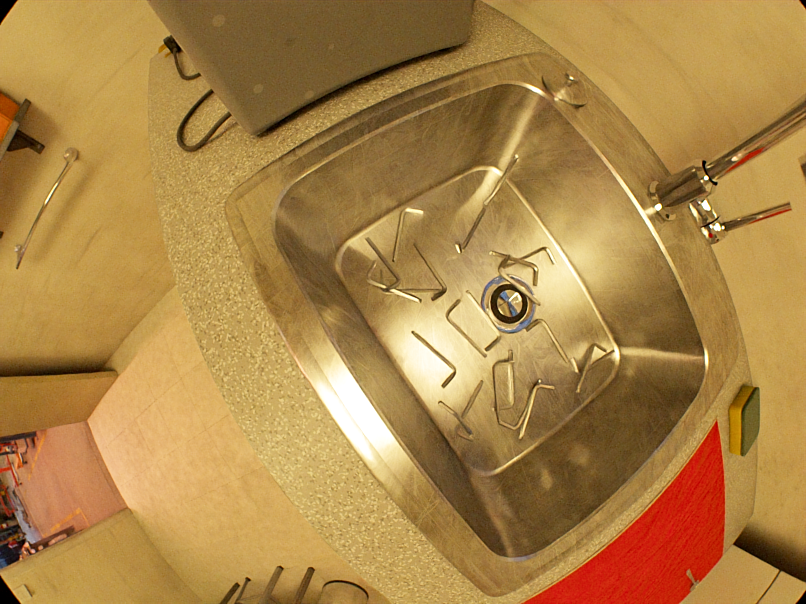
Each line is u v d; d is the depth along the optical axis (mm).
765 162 102
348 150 244
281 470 205
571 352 383
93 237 562
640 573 172
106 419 1049
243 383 215
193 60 120
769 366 167
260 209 233
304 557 976
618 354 379
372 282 385
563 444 328
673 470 196
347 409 210
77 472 961
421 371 382
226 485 1026
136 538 836
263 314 222
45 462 923
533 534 217
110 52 208
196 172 243
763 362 179
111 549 588
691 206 187
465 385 379
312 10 137
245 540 981
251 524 998
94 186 447
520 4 246
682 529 178
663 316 266
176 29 86
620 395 327
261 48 146
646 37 146
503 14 281
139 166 544
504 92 271
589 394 374
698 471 191
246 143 246
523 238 406
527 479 310
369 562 192
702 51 98
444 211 411
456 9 191
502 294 392
